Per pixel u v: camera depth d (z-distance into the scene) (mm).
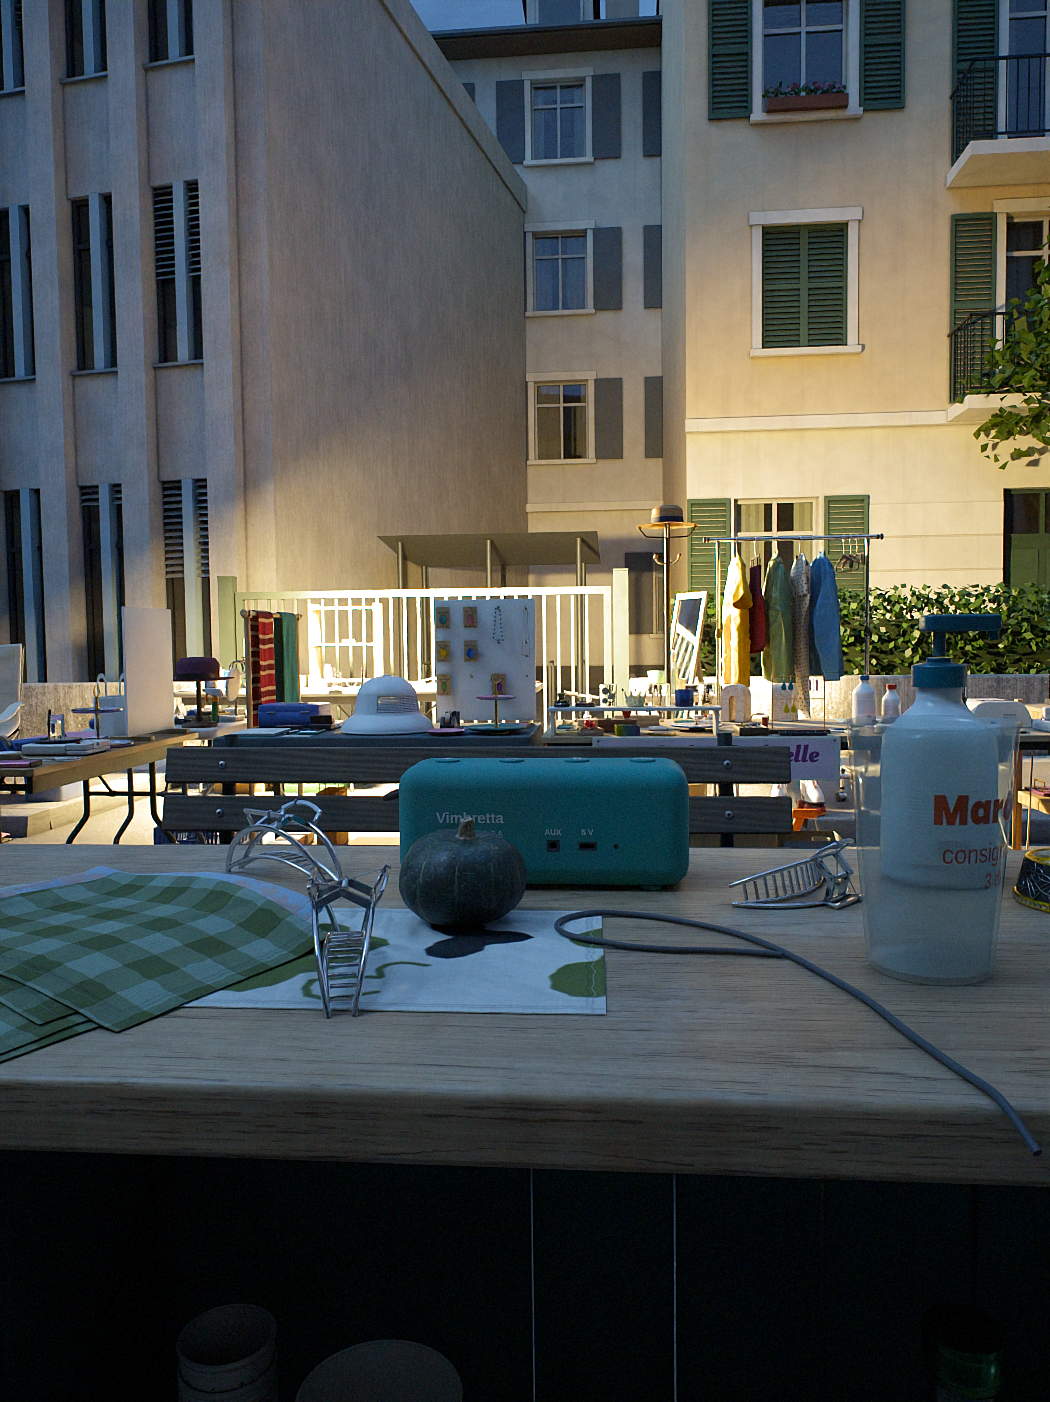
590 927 579
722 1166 367
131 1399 781
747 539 5659
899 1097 364
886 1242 773
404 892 576
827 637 5385
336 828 2378
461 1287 806
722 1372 790
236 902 563
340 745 3677
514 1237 800
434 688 7311
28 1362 647
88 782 4187
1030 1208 762
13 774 3043
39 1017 437
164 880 604
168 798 2428
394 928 582
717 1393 792
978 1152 358
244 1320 683
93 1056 409
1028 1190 761
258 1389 640
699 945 546
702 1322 790
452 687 4141
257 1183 817
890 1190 771
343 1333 817
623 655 8317
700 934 566
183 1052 412
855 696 3848
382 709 3782
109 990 462
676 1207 788
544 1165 374
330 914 536
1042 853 647
